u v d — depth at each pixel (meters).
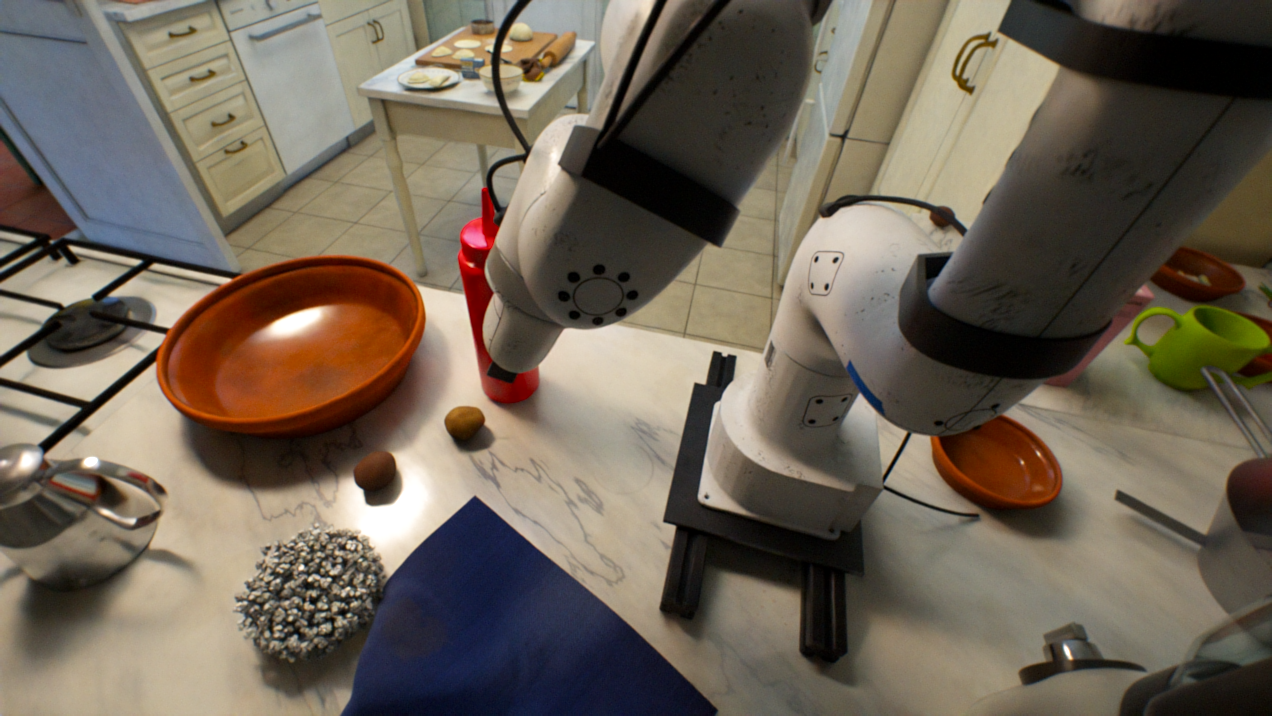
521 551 0.486
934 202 1.268
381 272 0.687
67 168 2.037
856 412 0.477
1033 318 0.205
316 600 0.437
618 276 0.237
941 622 0.456
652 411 0.612
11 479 0.385
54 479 0.411
